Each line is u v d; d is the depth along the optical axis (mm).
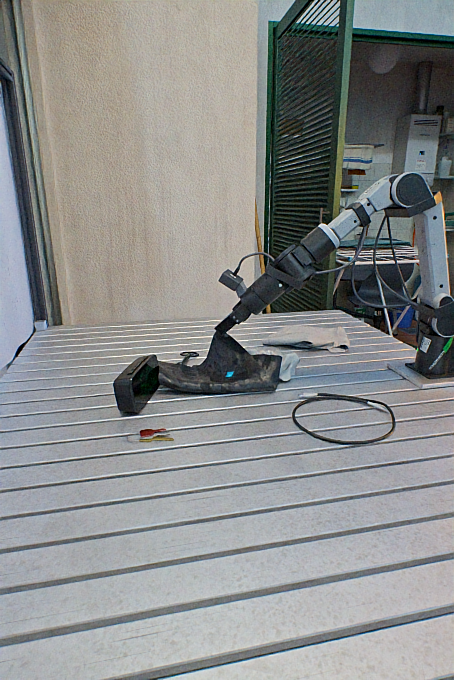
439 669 362
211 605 432
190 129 1821
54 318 1904
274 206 2694
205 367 993
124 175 1823
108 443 703
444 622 403
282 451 680
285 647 389
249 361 933
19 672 361
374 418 782
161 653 376
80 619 407
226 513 545
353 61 3708
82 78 1687
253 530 516
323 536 513
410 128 3777
